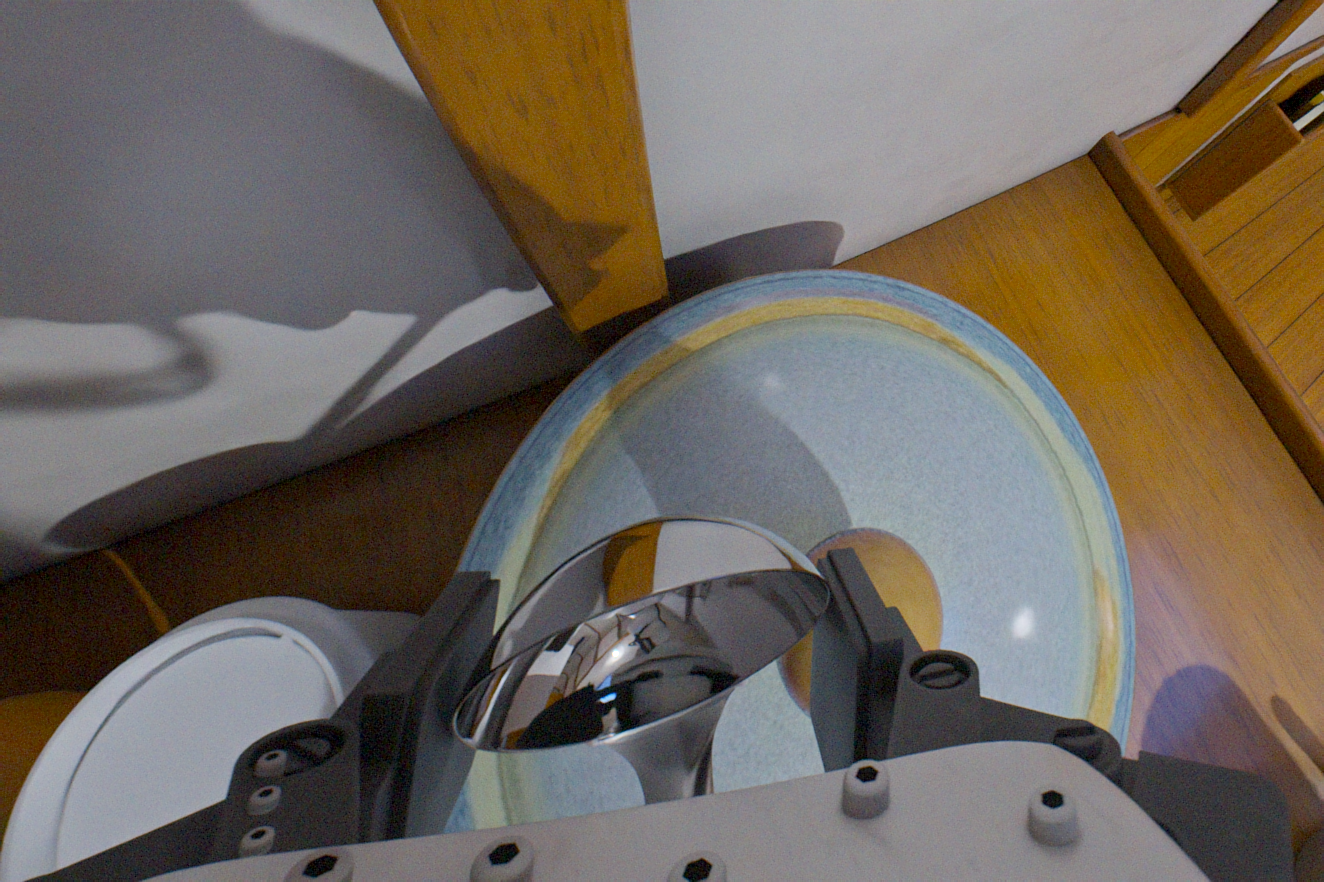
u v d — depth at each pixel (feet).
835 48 0.672
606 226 0.578
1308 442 1.307
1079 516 0.736
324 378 0.647
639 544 0.282
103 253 0.366
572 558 0.284
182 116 0.332
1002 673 0.559
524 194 0.472
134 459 0.569
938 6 0.714
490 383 0.912
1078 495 0.755
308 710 0.478
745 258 1.035
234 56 0.325
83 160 0.313
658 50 0.528
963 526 0.633
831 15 0.621
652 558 0.272
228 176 0.381
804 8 0.590
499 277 0.677
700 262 0.949
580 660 0.318
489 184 0.441
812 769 0.462
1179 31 1.300
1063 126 1.404
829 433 0.661
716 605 0.362
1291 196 5.275
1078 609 0.650
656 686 0.334
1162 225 1.577
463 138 0.391
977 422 0.741
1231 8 1.381
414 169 0.477
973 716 0.237
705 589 0.363
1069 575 0.667
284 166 0.402
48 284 0.357
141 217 0.364
